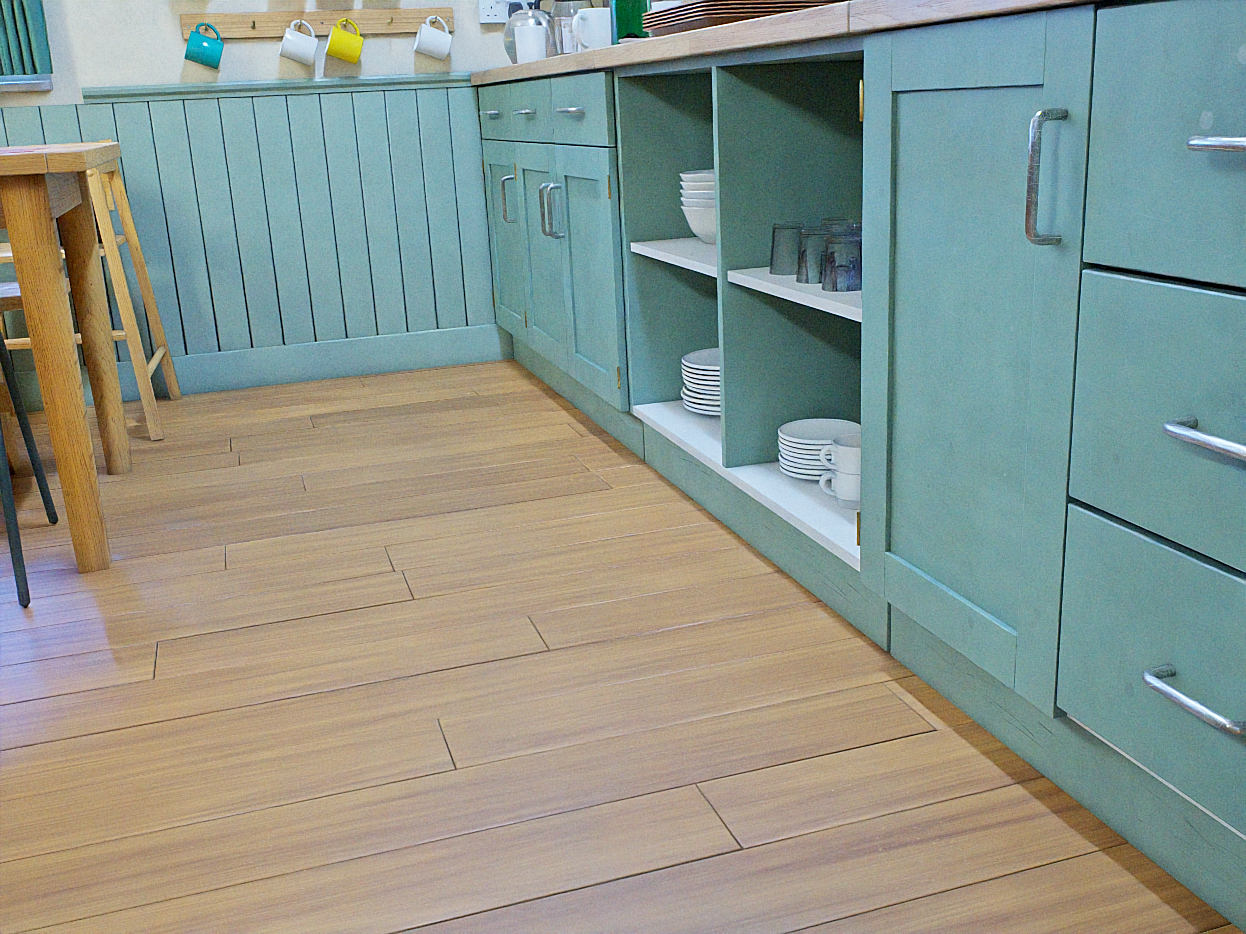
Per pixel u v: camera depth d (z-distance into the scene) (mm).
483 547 2302
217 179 3597
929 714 1608
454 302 3907
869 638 1839
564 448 2934
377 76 3646
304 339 3793
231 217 3636
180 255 3619
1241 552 1043
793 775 1481
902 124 1480
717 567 2147
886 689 1681
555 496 2579
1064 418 1247
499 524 2424
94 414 3525
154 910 1288
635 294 2661
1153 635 1162
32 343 2139
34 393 3586
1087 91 1150
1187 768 1142
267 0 3521
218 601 2107
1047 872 1276
